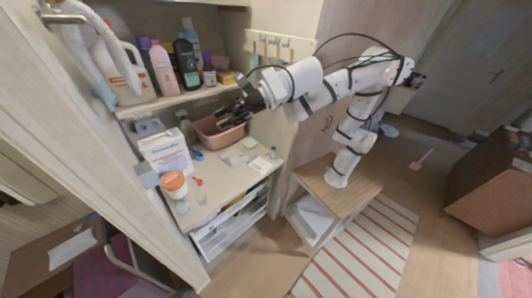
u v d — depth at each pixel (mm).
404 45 1555
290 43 683
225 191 879
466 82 2811
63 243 982
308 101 604
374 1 764
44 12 454
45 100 255
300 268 1351
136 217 488
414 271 1368
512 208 1304
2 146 298
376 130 2888
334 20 640
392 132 2884
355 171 1215
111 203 413
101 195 386
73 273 750
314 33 612
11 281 874
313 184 1106
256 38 810
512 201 1289
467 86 2821
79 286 715
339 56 816
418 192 1996
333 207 979
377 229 1622
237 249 1439
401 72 571
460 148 2729
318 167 1231
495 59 2515
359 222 1669
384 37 1096
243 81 433
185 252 790
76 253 975
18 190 342
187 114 1077
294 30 674
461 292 1274
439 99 3133
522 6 2211
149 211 509
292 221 1498
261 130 1158
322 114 1061
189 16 876
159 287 946
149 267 950
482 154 1700
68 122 285
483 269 1397
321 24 602
